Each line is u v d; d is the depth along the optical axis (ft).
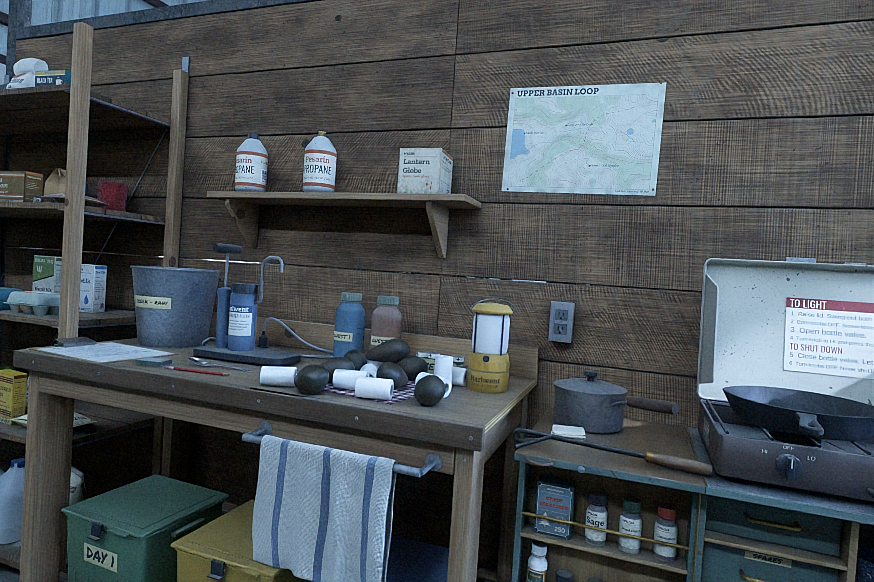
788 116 4.448
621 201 4.896
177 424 6.381
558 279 5.093
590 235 4.993
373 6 5.768
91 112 6.248
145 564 4.722
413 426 3.471
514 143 5.231
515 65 5.233
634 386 4.855
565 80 5.069
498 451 5.288
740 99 4.566
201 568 4.448
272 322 6.117
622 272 4.895
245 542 4.612
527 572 3.779
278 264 6.861
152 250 6.857
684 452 3.759
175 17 6.715
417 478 5.591
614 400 4.082
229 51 6.436
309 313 6.039
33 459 4.864
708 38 4.652
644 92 4.824
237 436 6.386
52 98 5.775
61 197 5.631
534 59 5.170
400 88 5.657
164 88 6.792
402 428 3.497
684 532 3.533
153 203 6.852
